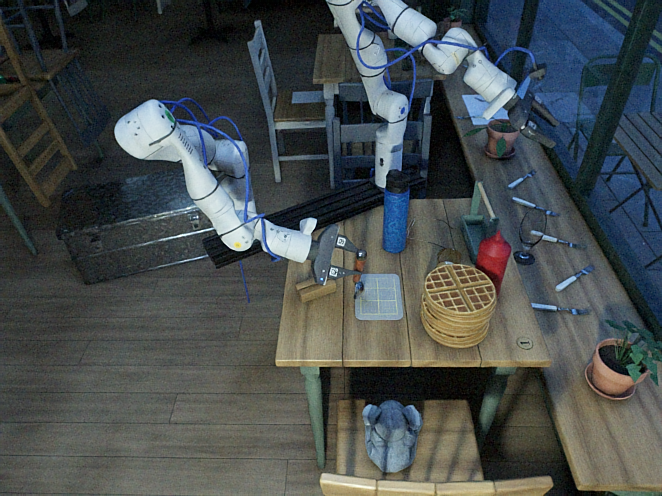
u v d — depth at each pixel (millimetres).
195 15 6137
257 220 1188
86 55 5249
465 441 1396
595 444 1201
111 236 2473
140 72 4814
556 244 1745
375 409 1280
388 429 1268
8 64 2910
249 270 2633
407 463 1313
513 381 2052
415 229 1644
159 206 2510
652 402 1276
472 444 1388
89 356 2257
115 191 2633
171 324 2377
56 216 3088
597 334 1445
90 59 5153
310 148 3561
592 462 1168
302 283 1435
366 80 1467
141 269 2654
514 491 889
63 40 2963
